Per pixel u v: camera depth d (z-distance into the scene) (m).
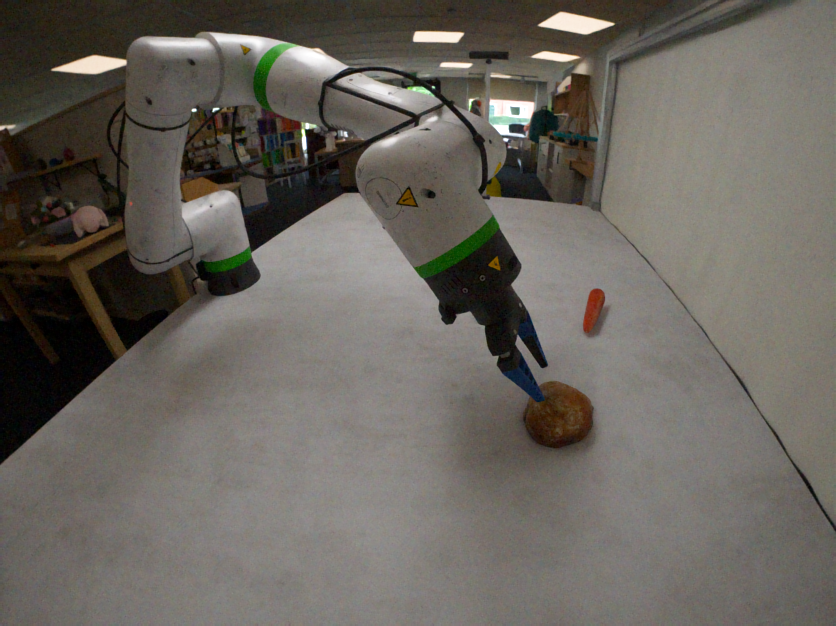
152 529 0.291
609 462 0.395
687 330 0.643
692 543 0.283
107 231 1.104
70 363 1.624
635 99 0.978
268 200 4.876
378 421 0.466
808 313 0.352
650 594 0.247
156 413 0.446
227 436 0.426
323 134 5.493
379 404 0.494
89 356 1.699
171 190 0.480
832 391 0.300
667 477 0.363
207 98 0.391
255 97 0.442
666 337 0.623
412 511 0.352
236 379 0.527
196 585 0.251
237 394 0.498
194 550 0.282
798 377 0.359
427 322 0.674
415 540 0.322
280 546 0.304
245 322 0.675
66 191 1.513
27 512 0.266
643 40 0.789
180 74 0.322
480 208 0.317
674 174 0.778
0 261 1.104
